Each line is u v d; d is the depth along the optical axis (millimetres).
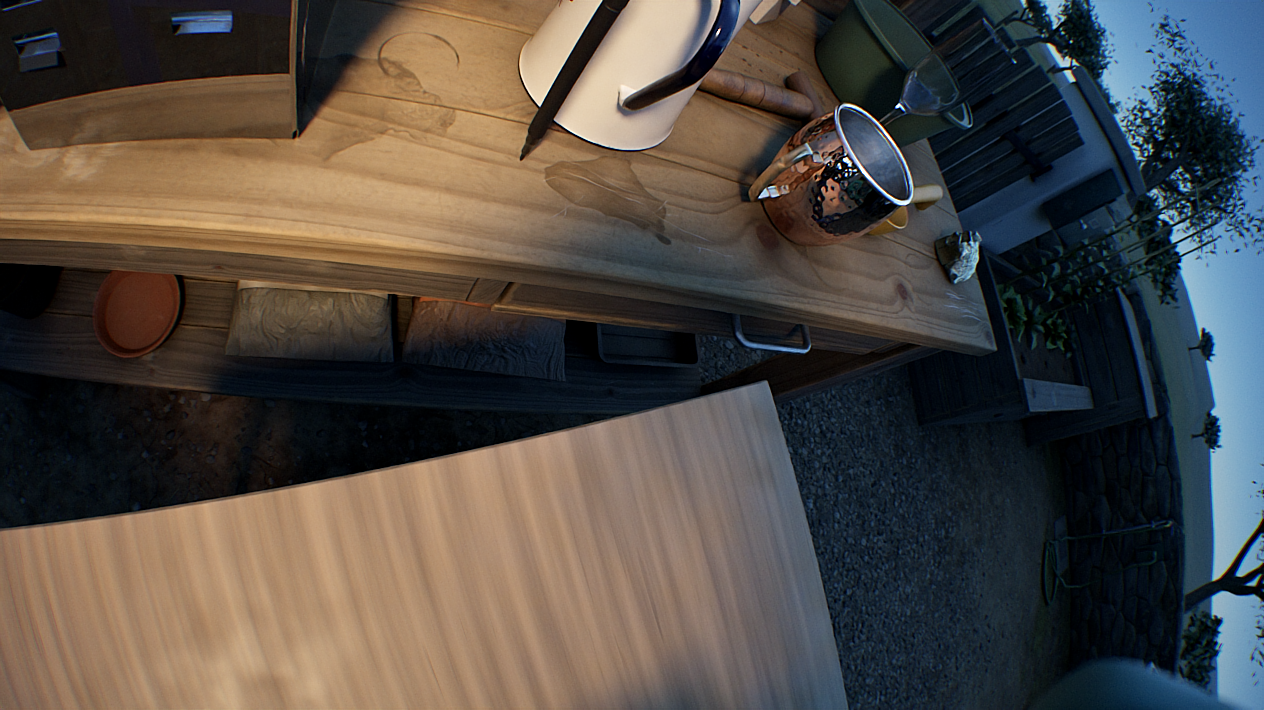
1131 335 1900
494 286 393
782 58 513
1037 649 2091
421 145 274
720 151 396
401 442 1010
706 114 404
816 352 787
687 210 356
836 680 322
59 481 605
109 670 130
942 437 1964
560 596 256
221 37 154
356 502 223
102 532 153
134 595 153
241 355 622
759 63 482
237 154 219
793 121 471
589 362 943
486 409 832
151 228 192
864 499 1606
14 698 84
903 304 466
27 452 570
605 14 196
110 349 531
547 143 316
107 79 140
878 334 463
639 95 258
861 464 1645
